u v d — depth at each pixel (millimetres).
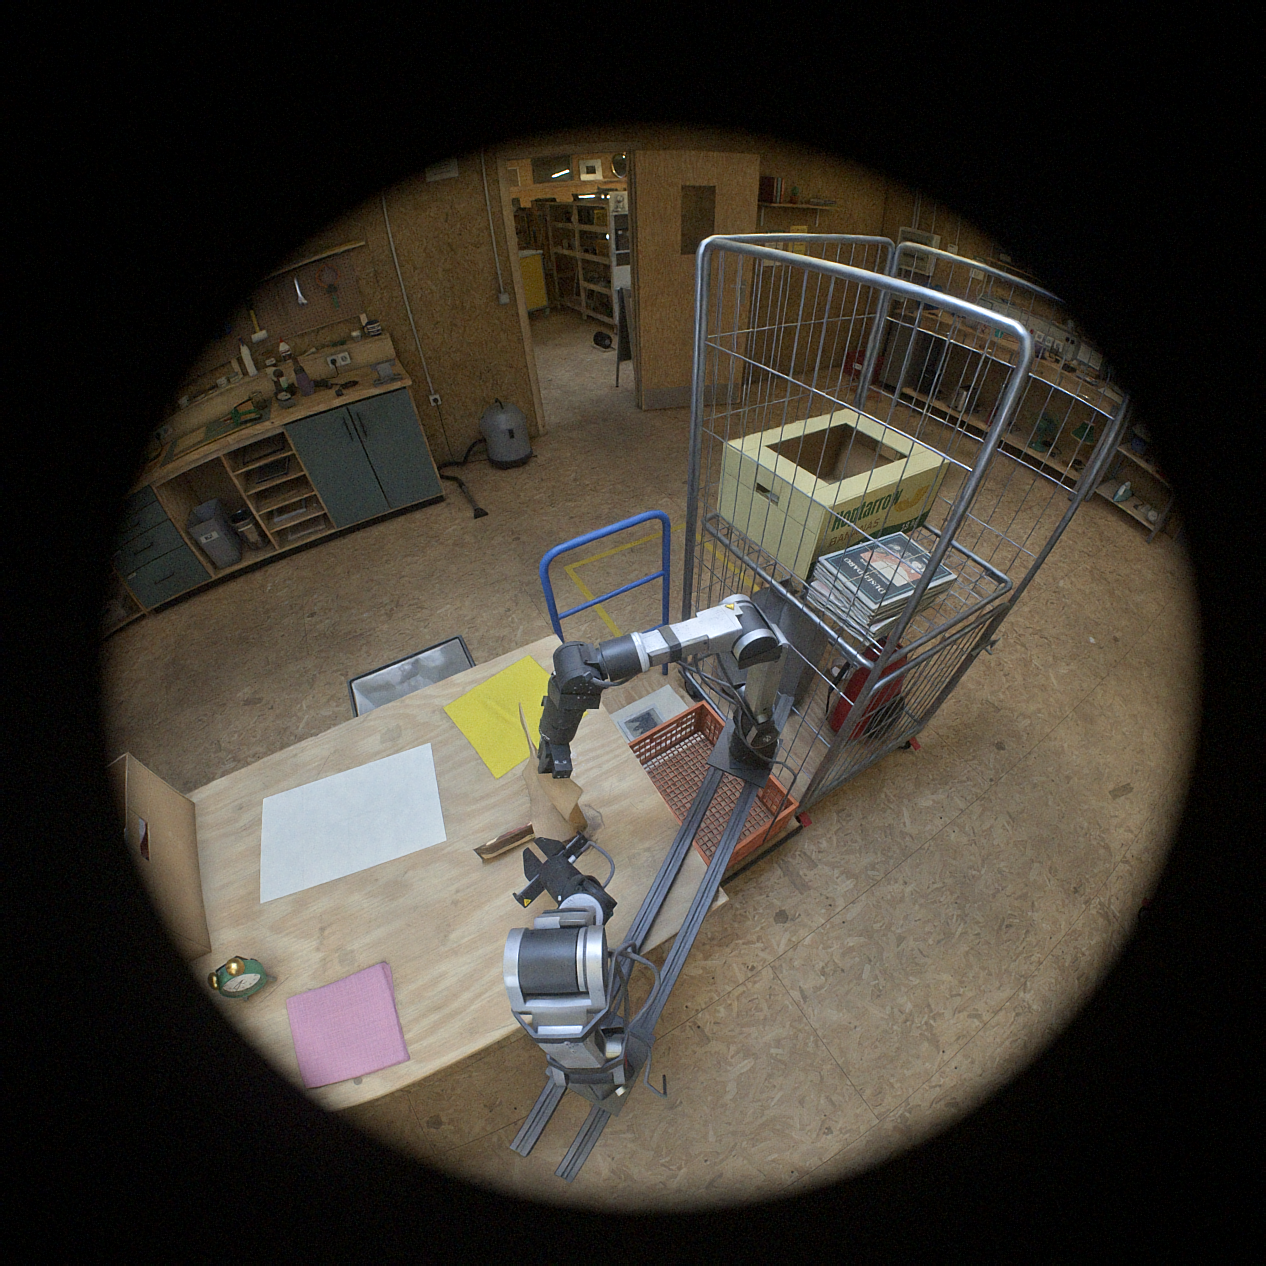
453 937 827
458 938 826
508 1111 1262
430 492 3216
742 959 1544
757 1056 1358
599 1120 629
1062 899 1591
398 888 882
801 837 1807
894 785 1931
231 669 2402
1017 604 2608
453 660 1858
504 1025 738
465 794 1009
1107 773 1910
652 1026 714
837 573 1065
